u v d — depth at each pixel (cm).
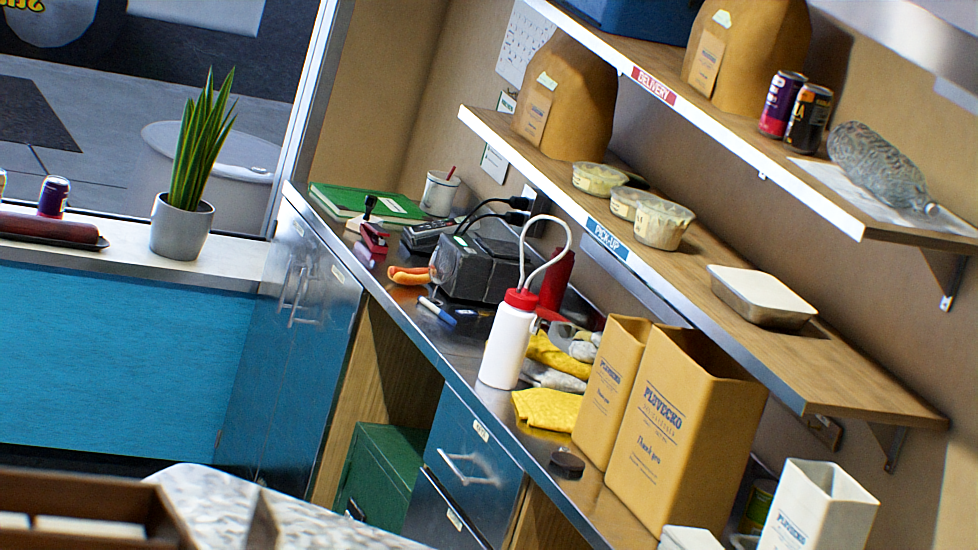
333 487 582.7
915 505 444.6
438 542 514.0
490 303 567.7
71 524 233.1
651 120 549.3
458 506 530.6
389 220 607.4
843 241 475.9
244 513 399.0
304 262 601.0
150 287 621.4
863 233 416.7
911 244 421.1
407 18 653.3
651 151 547.5
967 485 432.0
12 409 620.1
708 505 457.9
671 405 458.6
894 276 459.5
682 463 452.8
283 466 596.0
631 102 558.6
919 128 458.5
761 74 475.4
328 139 657.9
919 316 450.9
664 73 494.3
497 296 565.2
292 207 612.9
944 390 441.4
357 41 650.6
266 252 653.5
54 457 632.5
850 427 465.8
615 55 503.2
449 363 520.0
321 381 581.6
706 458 453.9
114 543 225.6
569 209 512.4
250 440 617.8
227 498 402.8
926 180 454.4
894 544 448.7
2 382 616.4
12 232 605.9
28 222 606.8
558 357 523.8
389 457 555.8
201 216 623.2
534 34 605.4
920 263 452.8
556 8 529.8
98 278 615.4
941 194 449.8
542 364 524.5
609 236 495.4
